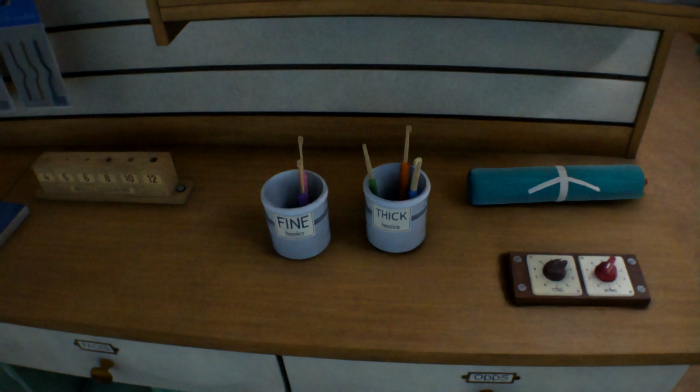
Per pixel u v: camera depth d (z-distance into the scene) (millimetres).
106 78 849
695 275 1725
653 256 685
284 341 614
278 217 657
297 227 664
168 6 560
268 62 808
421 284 672
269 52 796
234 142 917
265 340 616
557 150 863
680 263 672
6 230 759
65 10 765
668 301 625
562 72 777
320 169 860
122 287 683
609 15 518
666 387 645
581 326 608
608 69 755
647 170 2187
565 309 629
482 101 819
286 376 728
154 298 668
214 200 812
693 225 1916
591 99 794
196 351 672
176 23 612
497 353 589
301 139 653
